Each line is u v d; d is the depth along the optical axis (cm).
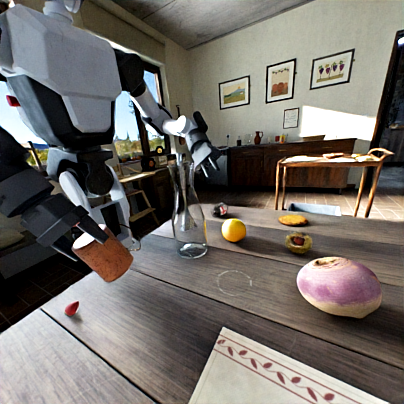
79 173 61.6
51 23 42.3
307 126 319.5
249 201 311.2
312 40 278.6
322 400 21.9
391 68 256.4
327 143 276.9
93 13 205.3
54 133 51.2
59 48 43.2
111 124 61.2
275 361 26.2
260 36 306.6
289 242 50.2
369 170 317.6
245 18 286.2
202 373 25.7
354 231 56.3
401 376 23.6
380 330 29.0
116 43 234.5
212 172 391.5
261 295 37.7
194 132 70.9
